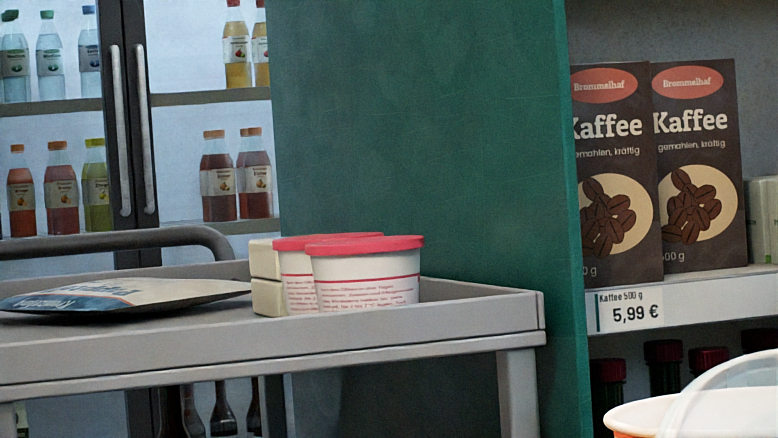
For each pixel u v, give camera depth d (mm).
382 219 1904
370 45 1896
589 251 1600
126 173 4259
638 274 1614
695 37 1944
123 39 4307
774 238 1717
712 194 1706
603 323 1566
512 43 1551
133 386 1392
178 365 1402
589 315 1562
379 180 1903
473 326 1473
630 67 1609
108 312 1806
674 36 1936
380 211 1908
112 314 1828
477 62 1628
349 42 1960
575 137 1594
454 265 1720
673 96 1694
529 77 1524
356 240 1566
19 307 1878
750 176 1869
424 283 1736
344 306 1527
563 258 1489
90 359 1381
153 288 1853
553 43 1474
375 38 1880
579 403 1482
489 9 1592
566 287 1488
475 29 1626
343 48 1980
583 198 1597
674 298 1586
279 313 1732
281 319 1426
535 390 1498
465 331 1471
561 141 1475
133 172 4312
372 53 1892
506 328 1481
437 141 1736
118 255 4299
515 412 1492
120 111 4251
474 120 1645
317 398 2176
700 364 1621
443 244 1743
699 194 1703
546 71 1491
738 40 1959
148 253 4320
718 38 1952
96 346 1382
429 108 1750
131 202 4306
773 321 1977
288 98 2192
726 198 1709
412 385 1857
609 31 1913
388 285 1524
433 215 1762
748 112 1964
